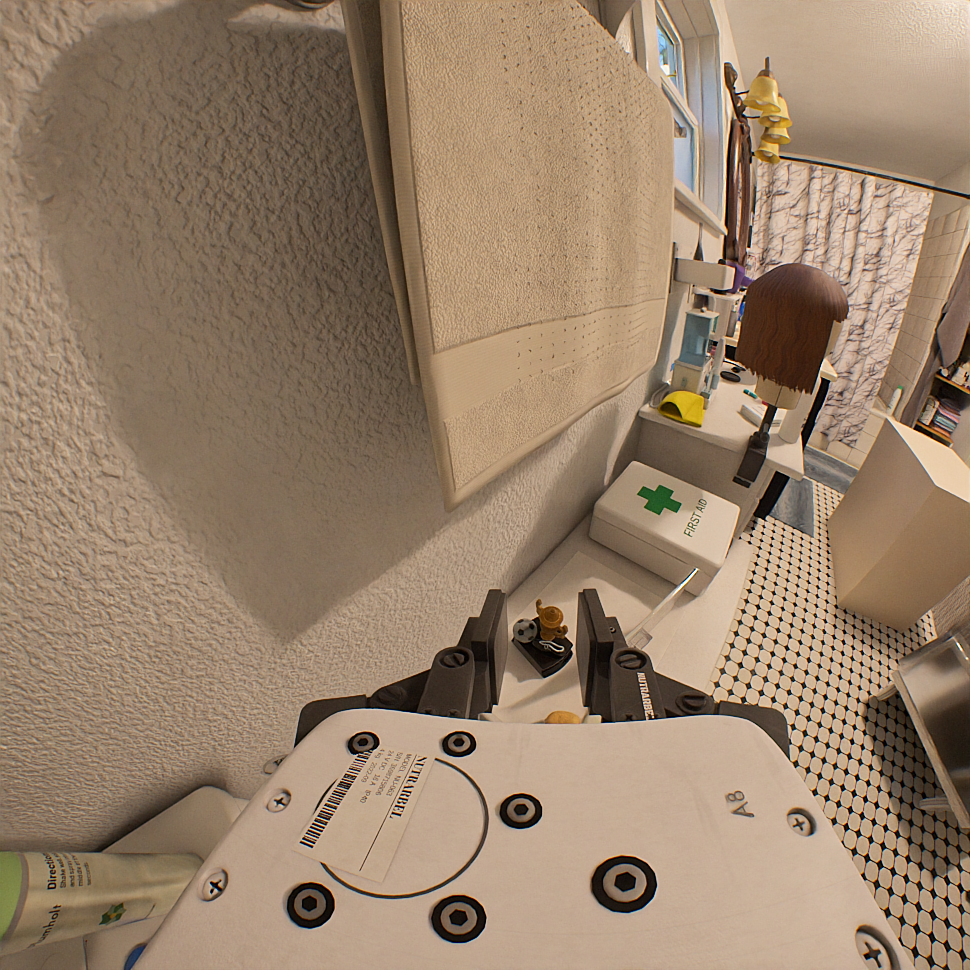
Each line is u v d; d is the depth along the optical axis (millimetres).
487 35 67
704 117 533
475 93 86
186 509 152
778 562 1163
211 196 93
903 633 671
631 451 791
